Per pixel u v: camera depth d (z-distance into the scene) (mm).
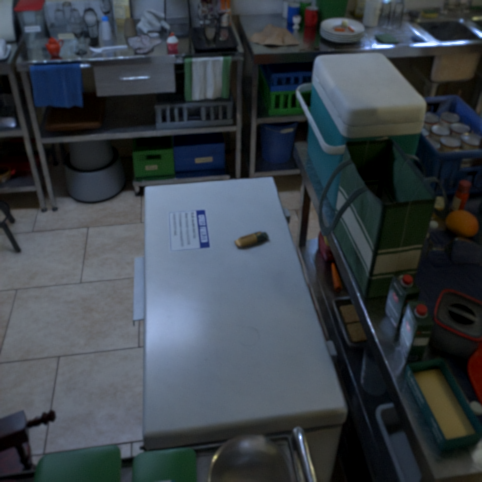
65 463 995
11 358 2456
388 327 1394
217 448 1124
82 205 3376
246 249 1708
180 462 1037
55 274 2889
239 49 2914
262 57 2886
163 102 3158
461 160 1762
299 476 1093
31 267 2930
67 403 2278
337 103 1650
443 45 3006
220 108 3125
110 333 2576
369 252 1415
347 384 1799
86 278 2867
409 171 1463
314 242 2371
